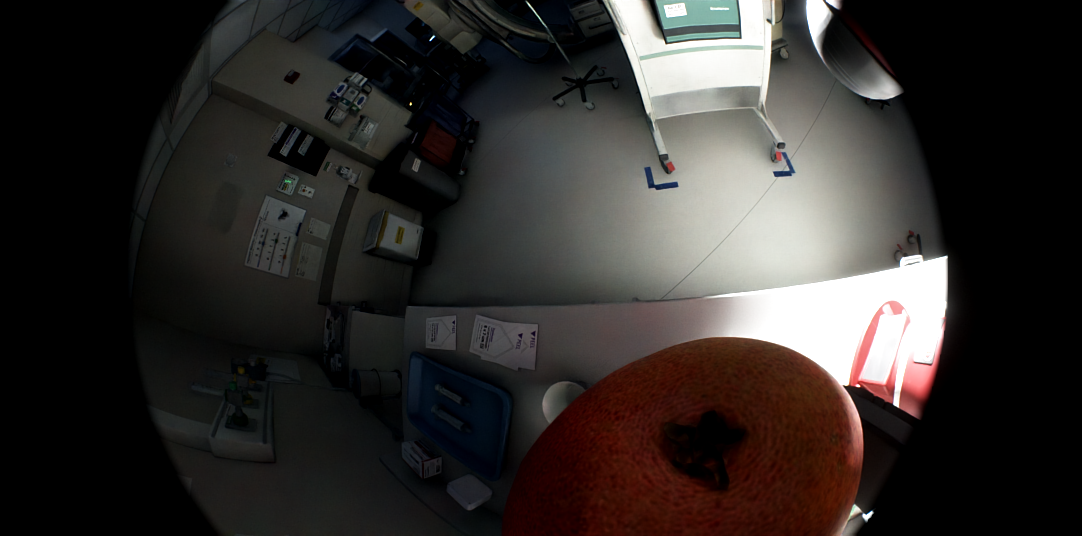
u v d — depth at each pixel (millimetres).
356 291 1791
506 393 363
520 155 1851
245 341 804
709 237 982
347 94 1326
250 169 812
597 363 314
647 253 1152
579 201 1444
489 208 1885
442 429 438
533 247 1553
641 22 526
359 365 984
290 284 1238
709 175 1020
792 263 696
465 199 2109
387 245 1769
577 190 1470
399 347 1220
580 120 1599
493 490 340
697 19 383
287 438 313
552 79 1939
